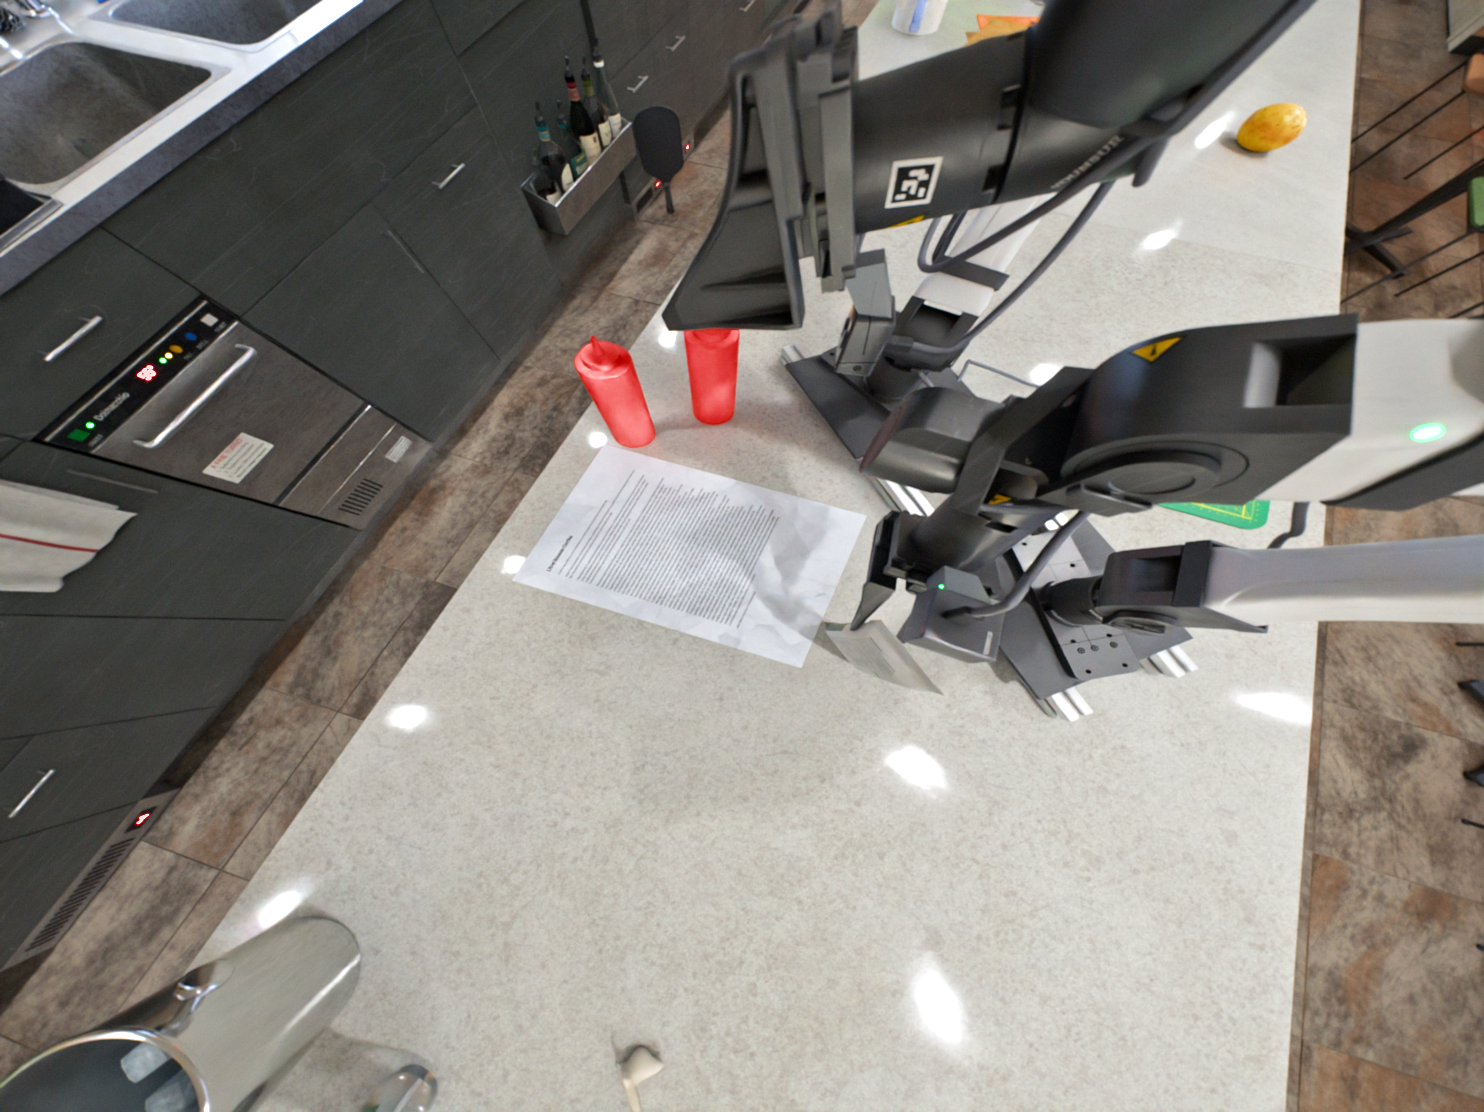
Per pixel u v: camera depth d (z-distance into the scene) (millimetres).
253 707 1356
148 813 1225
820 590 494
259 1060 290
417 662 464
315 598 1453
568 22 1309
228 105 761
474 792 426
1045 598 440
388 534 1539
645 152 1805
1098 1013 380
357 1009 374
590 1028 372
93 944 1166
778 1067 366
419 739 441
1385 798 1318
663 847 414
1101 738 449
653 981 382
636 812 423
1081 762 442
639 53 1580
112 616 959
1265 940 398
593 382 404
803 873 409
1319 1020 1150
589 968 385
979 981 385
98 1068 303
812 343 604
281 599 1290
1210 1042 374
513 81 1240
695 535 513
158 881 1212
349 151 956
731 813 424
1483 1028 1150
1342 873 1256
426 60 1008
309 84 853
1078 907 404
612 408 449
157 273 788
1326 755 1354
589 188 1549
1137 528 524
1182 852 418
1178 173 725
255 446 1050
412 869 406
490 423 1687
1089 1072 367
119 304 765
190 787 1285
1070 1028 376
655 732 446
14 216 640
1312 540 522
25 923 1071
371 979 380
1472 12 2540
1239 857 418
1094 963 391
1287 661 477
